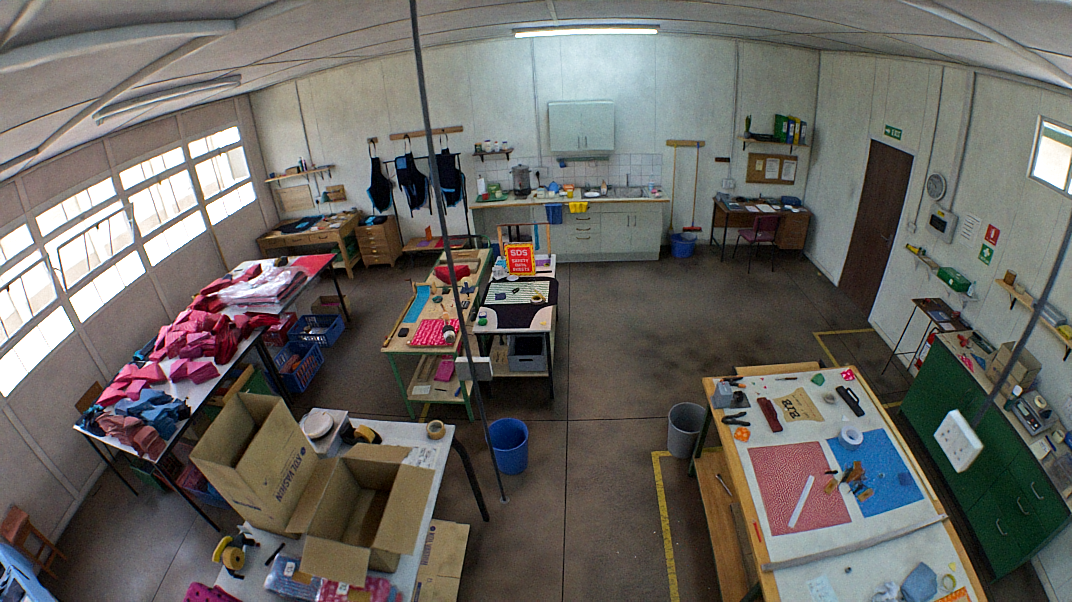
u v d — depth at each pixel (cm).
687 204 563.5
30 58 36.2
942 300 275.6
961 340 224.0
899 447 164.0
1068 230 48.3
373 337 439.6
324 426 188.9
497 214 586.7
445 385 331.8
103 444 253.4
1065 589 83.5
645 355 389.5
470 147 536.3
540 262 399.7
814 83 452.8
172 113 347.6
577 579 213.1
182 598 169.0
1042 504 110.3
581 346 408.0
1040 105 136.0
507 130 522.6
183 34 90.0
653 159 532.3
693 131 508.4
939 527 119.6
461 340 383.9
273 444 139.9
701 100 485.4
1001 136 183.3
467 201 577.9
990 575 136.6
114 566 168.6
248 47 175.0
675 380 356.8
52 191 199.5
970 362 202.0
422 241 586.7
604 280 517.3
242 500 130.0
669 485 265.9
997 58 132.8
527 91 494.2
